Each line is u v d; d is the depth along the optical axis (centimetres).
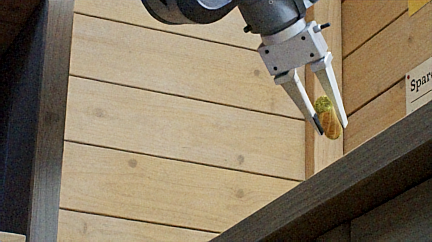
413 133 110.1
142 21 265.0
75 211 245.9
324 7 279.6
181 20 181.0
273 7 180.9
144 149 255.2
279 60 186.9
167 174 255.4
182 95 263.1
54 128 184.7
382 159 114.3
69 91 252.7
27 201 180.7
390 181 116.8
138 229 248.8
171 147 257.9
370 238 121.9
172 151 257.7
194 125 261.7
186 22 181.0
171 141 258.3
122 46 261.1
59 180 182.4
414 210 115.3
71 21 191.7
